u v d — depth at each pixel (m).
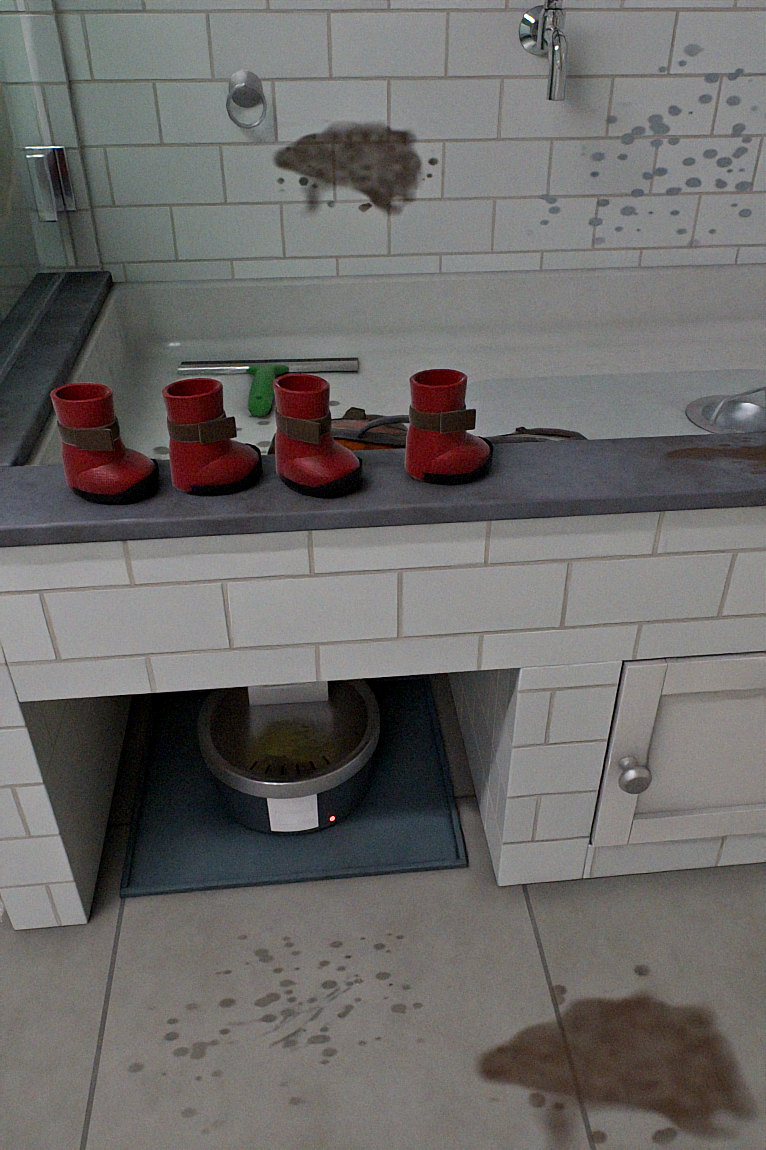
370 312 1.325
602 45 1.186
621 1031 0.907
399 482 0.766
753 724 0.942
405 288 1.314
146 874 1.056
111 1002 0.932
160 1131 0.831
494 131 1.230
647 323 1.375
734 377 1.260
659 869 1.060
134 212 1.240
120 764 1.203
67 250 1.244
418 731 1.249
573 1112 0.845
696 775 0.978
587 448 0.818
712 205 1.317
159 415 1.152
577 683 0.878
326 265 1.307
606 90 1.216
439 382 0.749
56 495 0.746
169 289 1.281
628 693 0.886
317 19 1.136
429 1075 0.872
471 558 0.782
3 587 0.748
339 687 1.177
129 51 1.134
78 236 1.235
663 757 0.956
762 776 0.990
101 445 0.707
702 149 1.272
